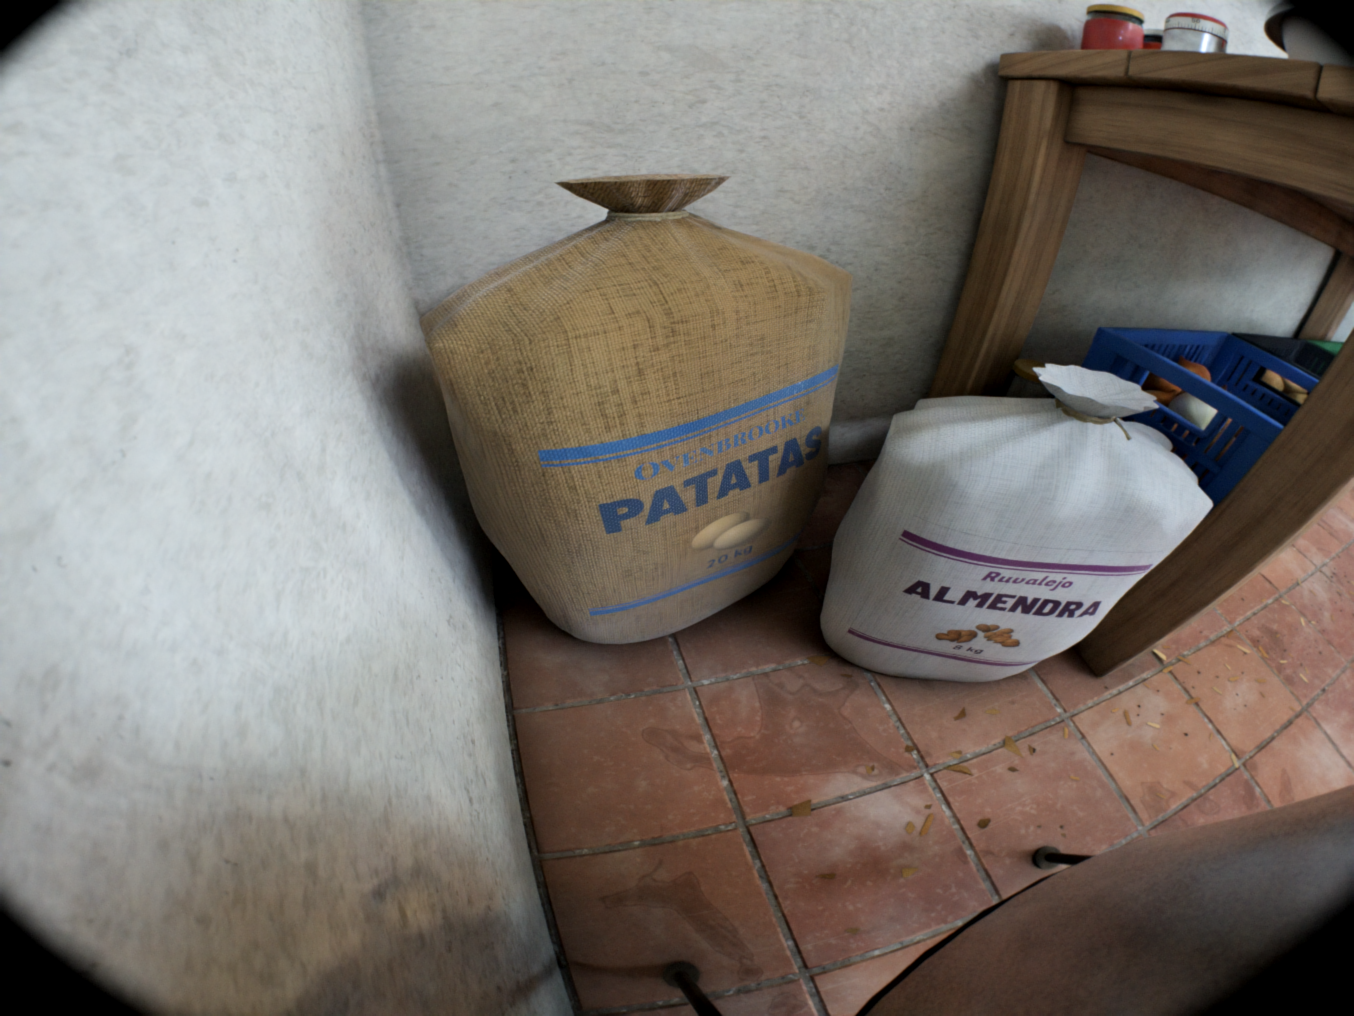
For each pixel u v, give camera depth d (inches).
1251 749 15.78
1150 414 20.95
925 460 14.64
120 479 4.65
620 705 21.68
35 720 2.53
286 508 8.80
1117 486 12.68
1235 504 13.93
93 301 4.16
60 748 2.65
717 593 23.18
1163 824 13.99
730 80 16.27
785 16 14.06
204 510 6.30
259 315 8.47
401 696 11.42
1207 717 18.01
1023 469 13.40
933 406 16.67
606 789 18.28
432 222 18.73
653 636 24.01
